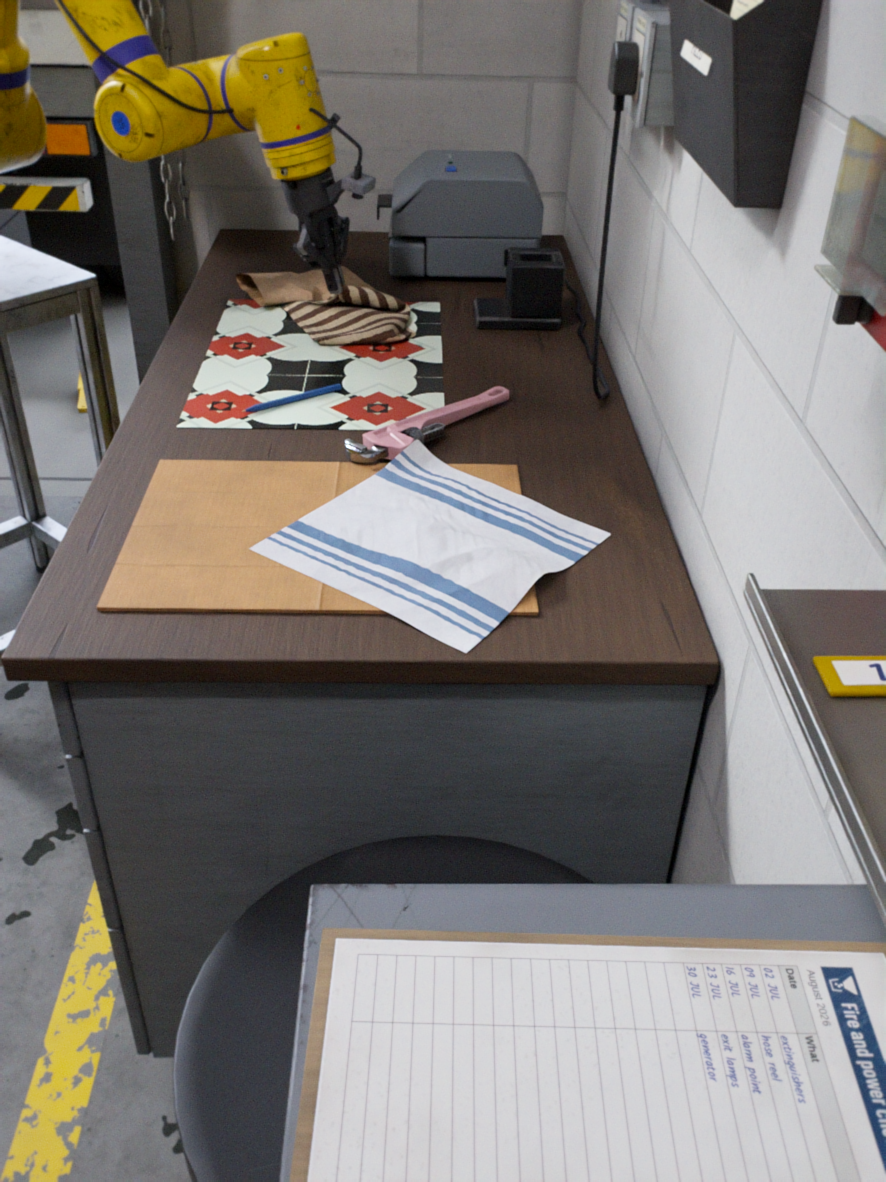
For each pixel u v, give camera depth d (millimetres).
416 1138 469
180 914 1183
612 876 1162
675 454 1176
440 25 1885
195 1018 880
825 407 748
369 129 1980
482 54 1912
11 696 2038
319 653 979
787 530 822
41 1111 1380
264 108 1450
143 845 1118
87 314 1794
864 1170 463
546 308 1619
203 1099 825
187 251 2100
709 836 1030
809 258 780
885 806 354
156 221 1971
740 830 933
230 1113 818
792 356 814
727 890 591
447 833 1118
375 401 1417
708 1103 486
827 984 539
